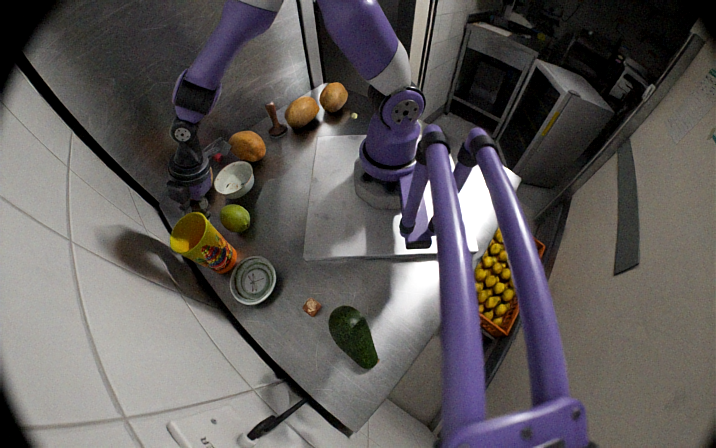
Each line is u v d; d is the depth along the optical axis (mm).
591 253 708
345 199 493
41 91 153
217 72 196
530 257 109
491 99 1829
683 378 169
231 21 153
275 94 642
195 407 147
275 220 490
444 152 162
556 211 1275
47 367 52
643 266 409
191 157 270
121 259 213
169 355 175
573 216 1036
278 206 506
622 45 1580
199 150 288
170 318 231
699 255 235
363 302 417
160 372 145
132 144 377
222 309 434
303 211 500
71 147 216
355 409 335
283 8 452
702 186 261
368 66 243
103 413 69
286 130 614
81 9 123
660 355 242
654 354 258
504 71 1551
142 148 405
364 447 328
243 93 553
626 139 735
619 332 389
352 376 360
